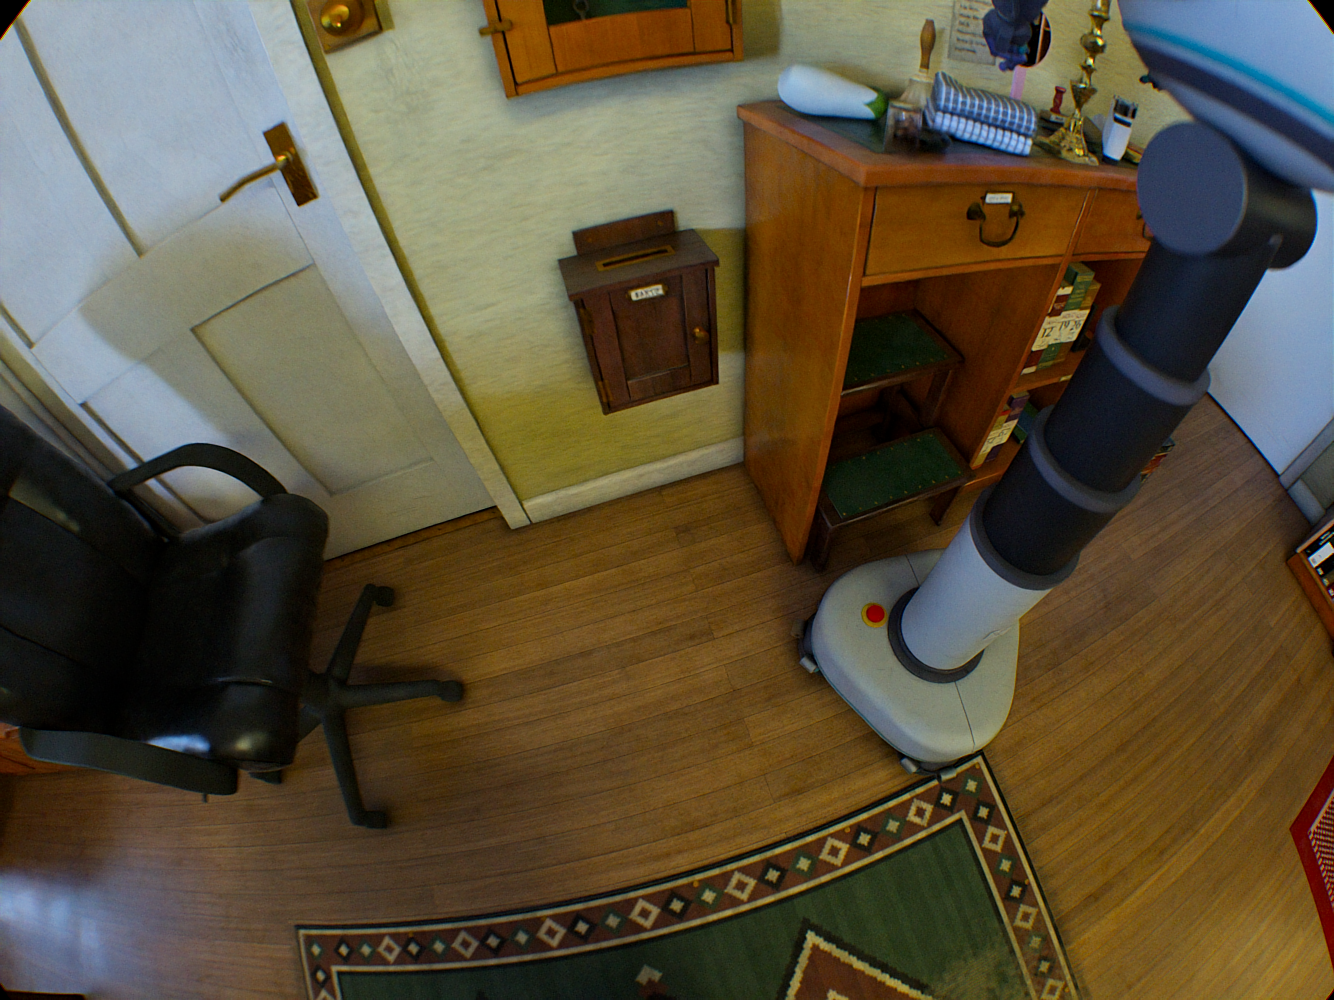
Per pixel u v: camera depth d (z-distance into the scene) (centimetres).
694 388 99.4
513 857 88.5
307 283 76.2
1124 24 15.2
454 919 80.2
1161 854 66.9
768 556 123.7
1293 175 11.9
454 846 89.9
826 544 108.4
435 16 45.0
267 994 65.1
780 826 88.5
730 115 68.7
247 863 84.6
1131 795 76.8
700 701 105.2
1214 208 16.9
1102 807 77.3
